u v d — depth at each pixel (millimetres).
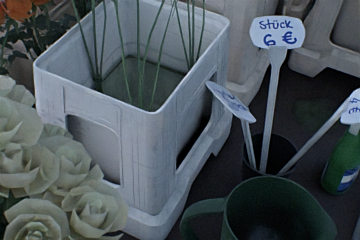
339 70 1105
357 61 1076
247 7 923
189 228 745
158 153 725
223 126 958
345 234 874
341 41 1129
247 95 1040
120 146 738
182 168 843
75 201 404
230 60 1008
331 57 1094
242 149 842
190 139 938
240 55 990
